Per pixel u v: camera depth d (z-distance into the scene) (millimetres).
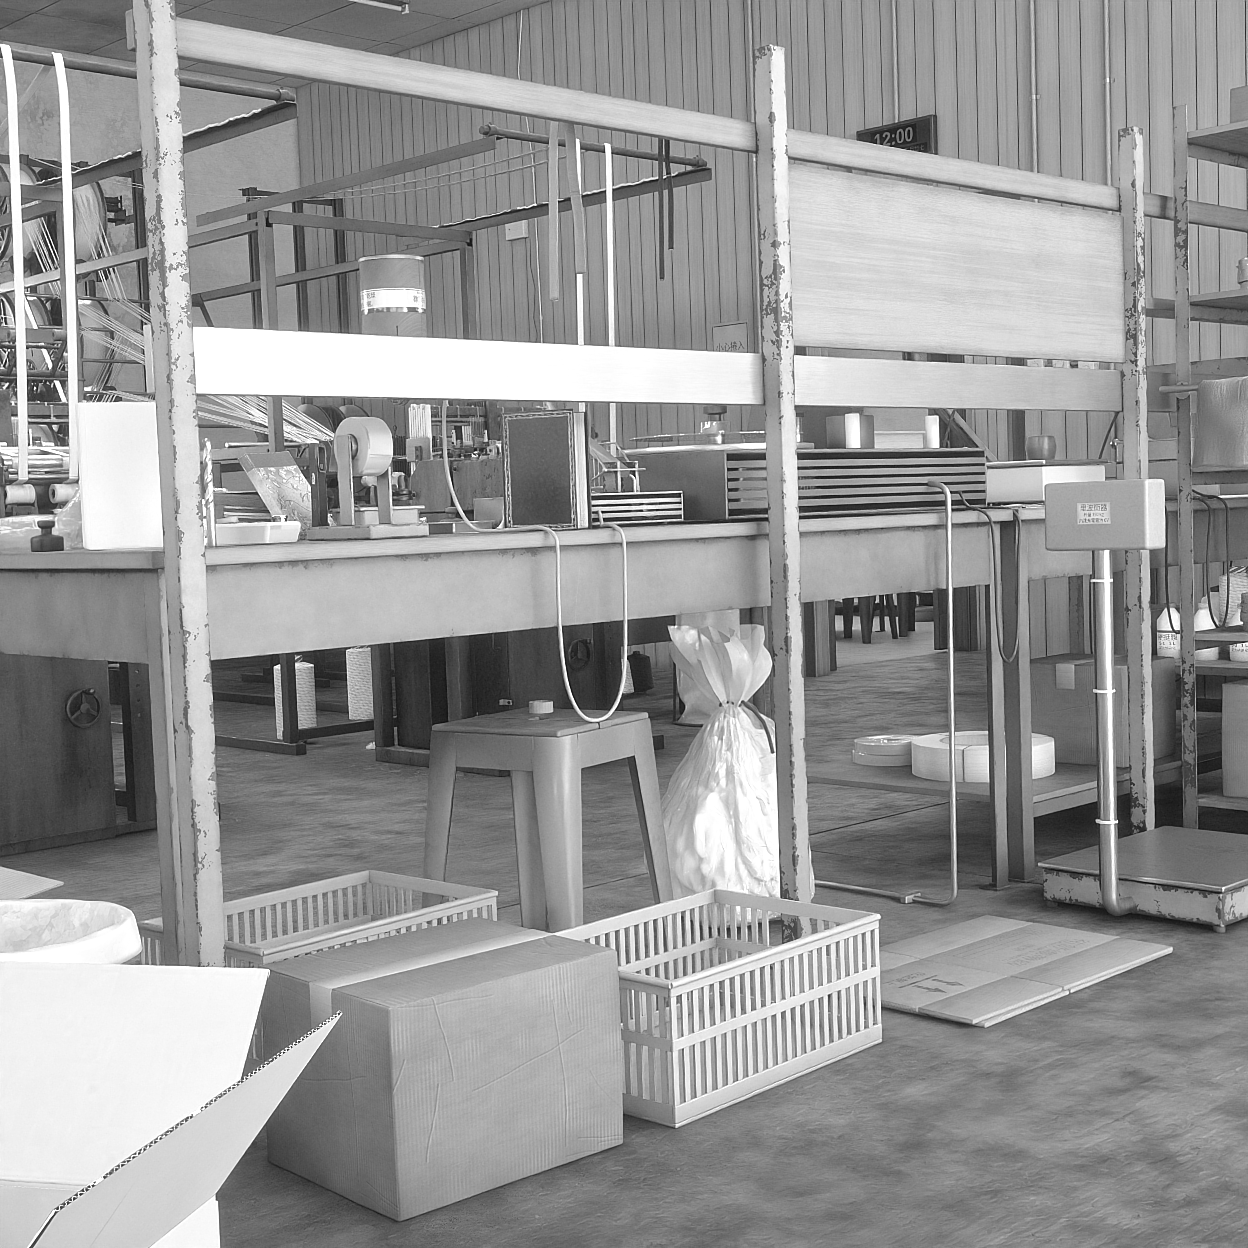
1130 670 4026
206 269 10773
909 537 3551
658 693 7148
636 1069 2657
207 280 10779
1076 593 6760
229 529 2587
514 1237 2077
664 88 8922
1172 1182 2171
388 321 6912
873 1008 2950
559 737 3141
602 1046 2333
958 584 3668
